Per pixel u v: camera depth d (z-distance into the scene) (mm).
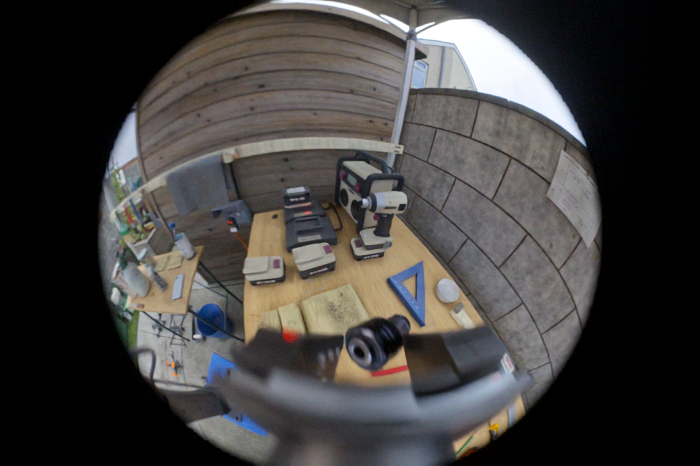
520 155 263
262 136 587
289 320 282
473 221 565
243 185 709
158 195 394
